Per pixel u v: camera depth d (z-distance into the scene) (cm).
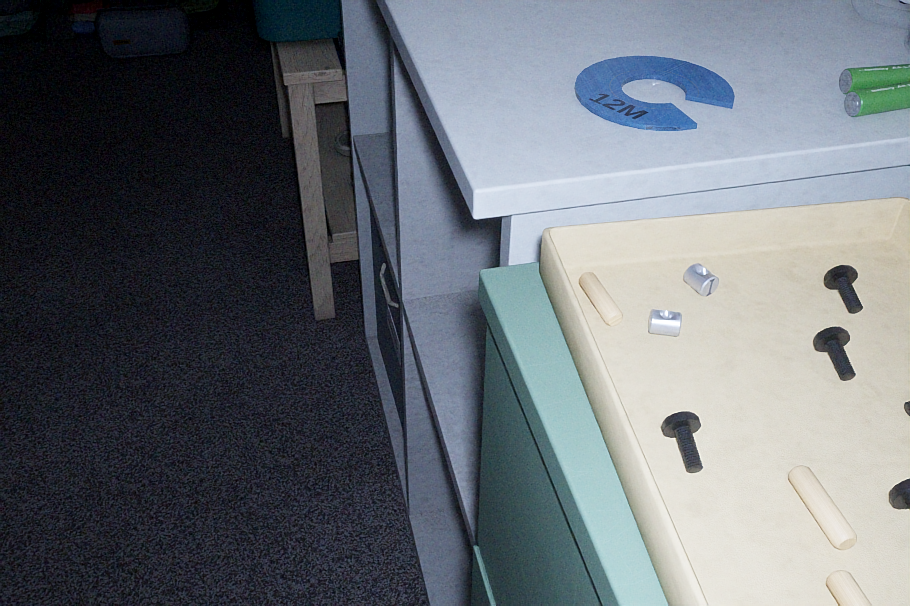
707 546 28.7
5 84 219.4
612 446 31.4
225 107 211.4
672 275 39.7
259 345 146.9
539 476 35.9
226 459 128.2
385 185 113.0
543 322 37.6
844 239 41.7
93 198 180.6
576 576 32.6
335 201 150.0
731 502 30.1
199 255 166.0
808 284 39.2
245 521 119.9
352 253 145.7
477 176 44.7
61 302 155.2
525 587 41.2
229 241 169.5
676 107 49.8
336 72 123.9
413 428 108.2
